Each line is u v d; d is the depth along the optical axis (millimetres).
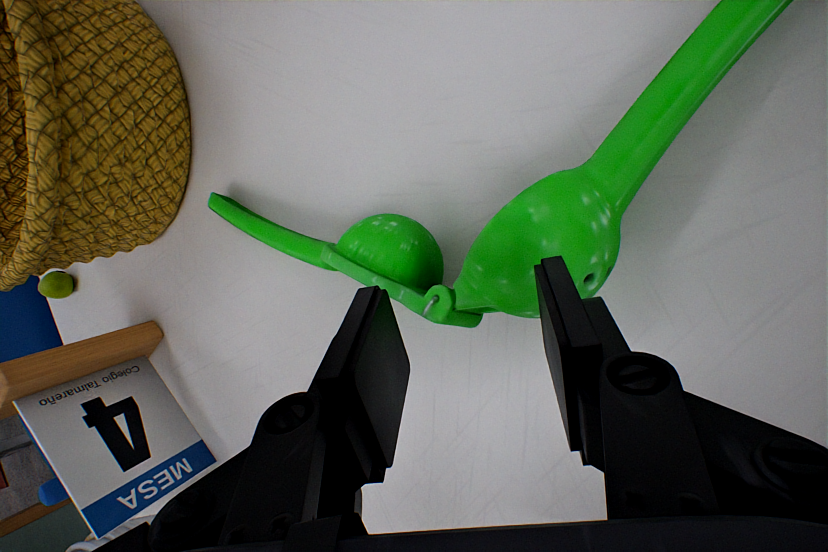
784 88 144
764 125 148
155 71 266
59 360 288
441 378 227
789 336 153
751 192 152
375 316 104
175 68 283
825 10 136
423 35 202
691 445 56
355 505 85
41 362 280
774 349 156
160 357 358
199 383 336
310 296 264
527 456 210
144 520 308
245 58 259
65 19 224
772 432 61
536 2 176
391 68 213
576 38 171
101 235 273
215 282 307
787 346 154
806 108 142
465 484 230
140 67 257
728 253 158
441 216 212
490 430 218
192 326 329
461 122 200
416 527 252
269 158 263
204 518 69
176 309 336
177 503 72
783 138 146
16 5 198
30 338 450
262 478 67
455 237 210
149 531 69
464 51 194
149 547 71
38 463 2325
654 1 157
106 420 307
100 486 282
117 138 245
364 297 109
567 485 202
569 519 205
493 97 191
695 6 152
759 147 149
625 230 174
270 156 262
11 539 1624
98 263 384
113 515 278
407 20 205
